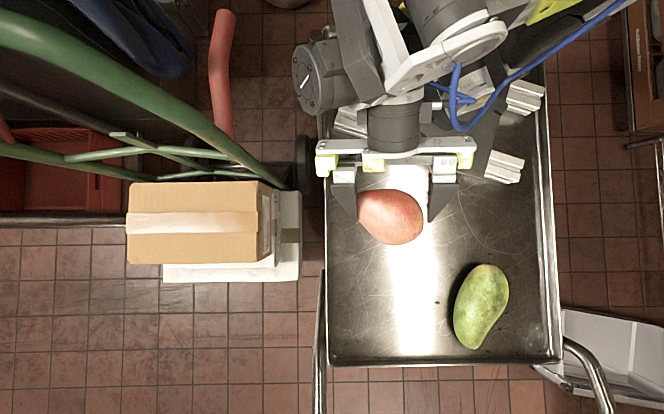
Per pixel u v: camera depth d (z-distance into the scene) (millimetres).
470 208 583
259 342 1440
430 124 537
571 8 296
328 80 253
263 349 1438
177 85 1348
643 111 1339
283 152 1499
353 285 573
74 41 247
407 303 571
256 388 1426
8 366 1429
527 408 1424
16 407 1417
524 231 581
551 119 1514
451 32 210
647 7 1401
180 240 755
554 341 561
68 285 1454
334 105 274
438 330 568
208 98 1515
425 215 582
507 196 585
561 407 1425
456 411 1422
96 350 1435
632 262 1470
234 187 764
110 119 1202
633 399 1209
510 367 1436
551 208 563
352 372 1432
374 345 566
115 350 1435
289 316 1448
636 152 1505
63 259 1462
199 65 1526
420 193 585
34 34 229
